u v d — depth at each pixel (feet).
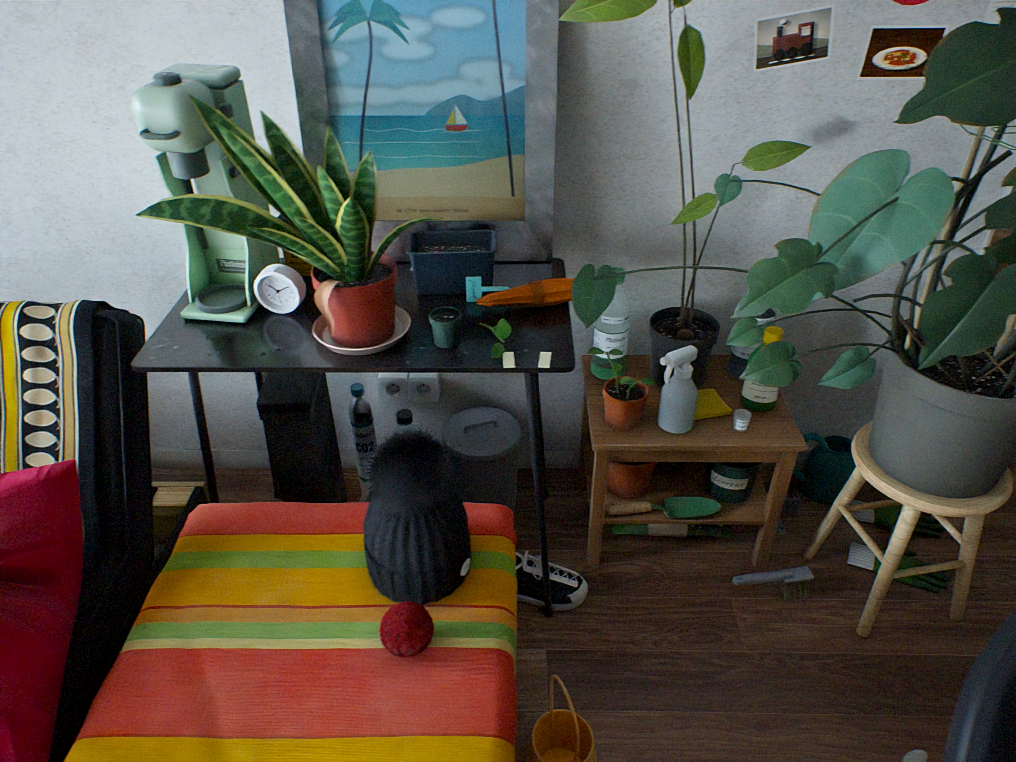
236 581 4.153
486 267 4.931
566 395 6.656
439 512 3.843
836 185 3.855
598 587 5.974
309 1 4.733
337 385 6.618
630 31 4.952
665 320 5.958
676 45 4.999
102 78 5.165
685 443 5.370
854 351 4.104
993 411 4.394
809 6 4.865
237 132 4.036
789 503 6.569
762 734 4.995
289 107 5.253
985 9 4.876
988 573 6.090
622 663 5.421
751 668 5.388
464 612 3.975
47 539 3.946
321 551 4.326
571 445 6.987
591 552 6.053
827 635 5.612
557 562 6.184
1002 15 3.568
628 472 5.822
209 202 4.162
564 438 6.940
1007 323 4.714
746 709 5.136
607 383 5.512
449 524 3.862
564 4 4.865
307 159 5.146
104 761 3.362
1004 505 6.709
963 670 5.384
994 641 2.439
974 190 4.180
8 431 4.556
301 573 4.198
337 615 3.973
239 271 4.990
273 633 3.889
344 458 7.068
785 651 5.501
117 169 5.525
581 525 6.520
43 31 5.005
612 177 5.513
